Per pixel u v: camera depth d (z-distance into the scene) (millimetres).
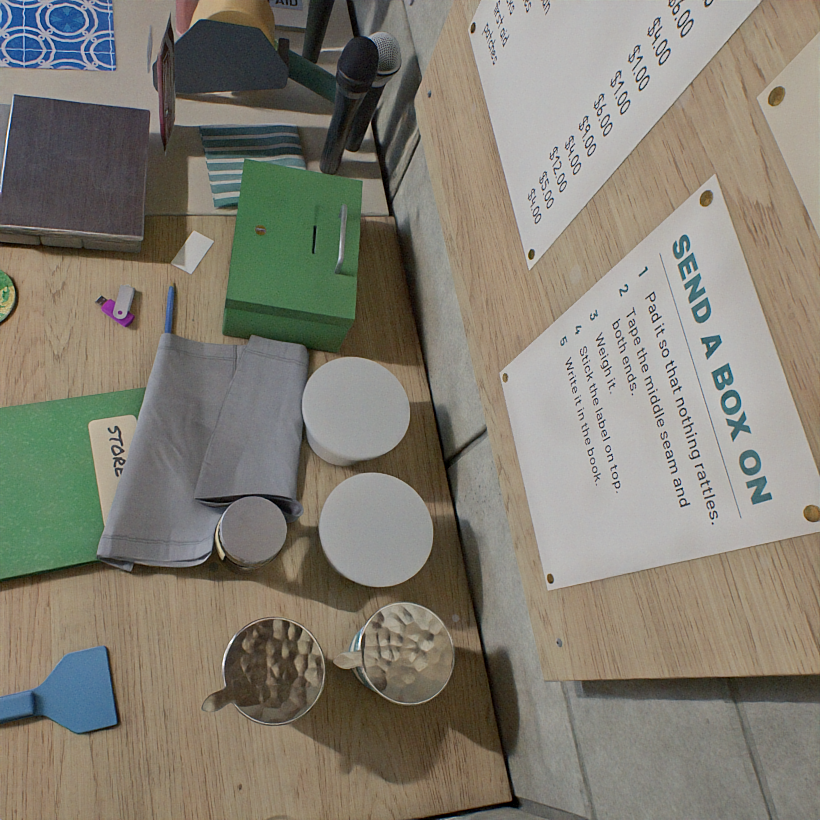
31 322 796
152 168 893
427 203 837
